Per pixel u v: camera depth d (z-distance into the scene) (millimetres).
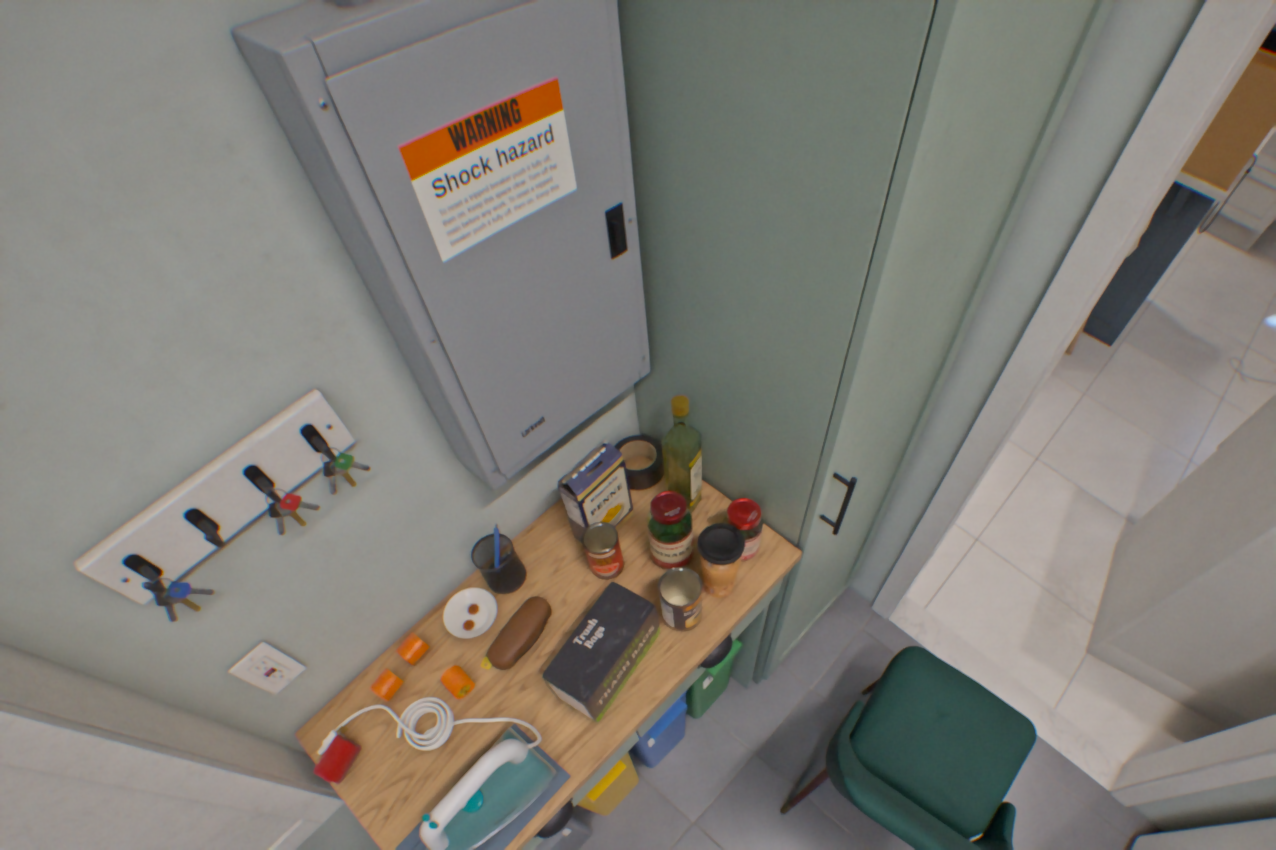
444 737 994
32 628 559
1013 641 2089
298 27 400
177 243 470
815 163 573
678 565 1136
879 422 1045
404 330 648
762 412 956
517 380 786
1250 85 1667
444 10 435
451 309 633
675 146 672
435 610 1115
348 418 727
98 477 532
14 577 519
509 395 792
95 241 425
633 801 1838
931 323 908
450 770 986
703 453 1181
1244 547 1377
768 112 563
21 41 331
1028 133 700
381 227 518
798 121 550
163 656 709
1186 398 2677
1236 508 1494
